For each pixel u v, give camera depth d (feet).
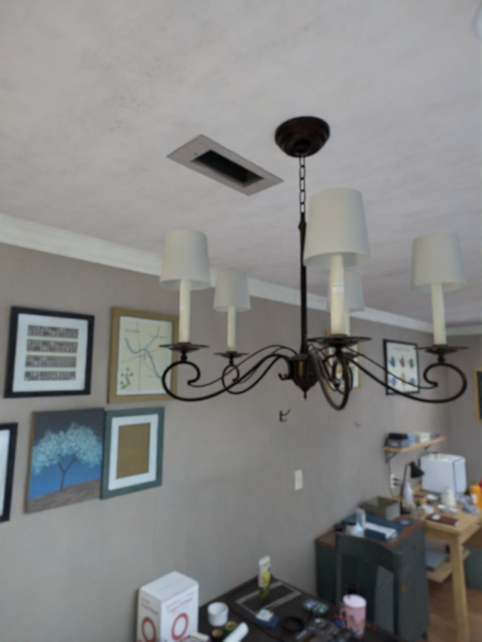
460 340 15.993
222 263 6.920
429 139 3.287
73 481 5.243
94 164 3.689
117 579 5.714
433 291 2.775
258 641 5.759
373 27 2.249
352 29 2.260
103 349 5.815
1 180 4.029
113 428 5.780
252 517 7.709
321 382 2.428
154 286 6.527
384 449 11.610
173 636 5.577
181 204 4.525
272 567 7.995
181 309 2.689
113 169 3.773
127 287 6.173
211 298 7.401
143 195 4.308
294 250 6.176
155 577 6.140
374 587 7.206
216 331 7.424
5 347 4.927
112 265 6.010
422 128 3.142
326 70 2.549
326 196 2.061
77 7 2.146
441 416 15.326
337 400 10.218
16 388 4.937
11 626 4.780
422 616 9.638
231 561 7.248
